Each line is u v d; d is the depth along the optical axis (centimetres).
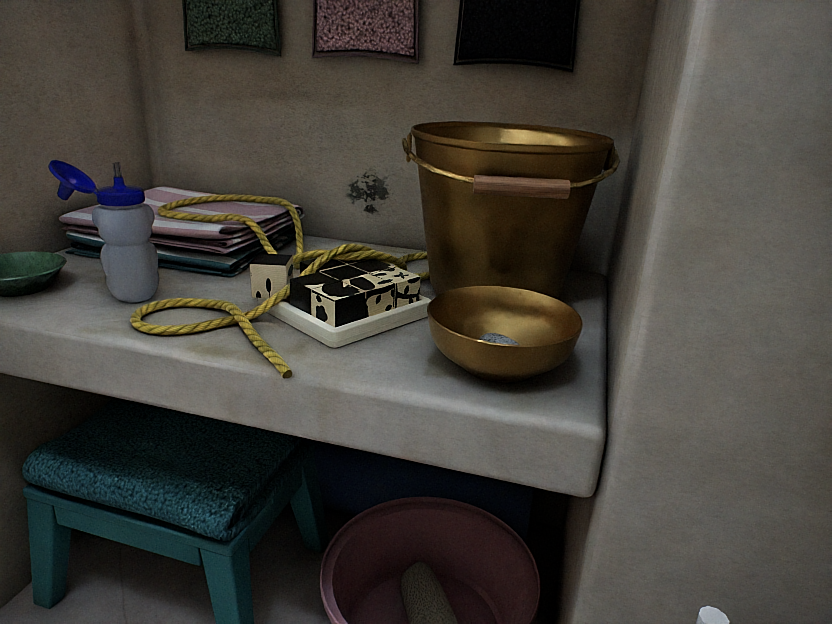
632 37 73.8
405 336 62.1
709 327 42.4
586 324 67.3
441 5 78.3
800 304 40.2
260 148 92.5
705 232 40.2
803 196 37.9
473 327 60.9
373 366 55.7
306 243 90.7
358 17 80.6
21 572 84.9
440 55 80.6
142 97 93.5
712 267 40.9
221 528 67.9
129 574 88.9
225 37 86.6
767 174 38.0
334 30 82.0
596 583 52.9
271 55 86.8
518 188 57.6
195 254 76.1
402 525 90.0
